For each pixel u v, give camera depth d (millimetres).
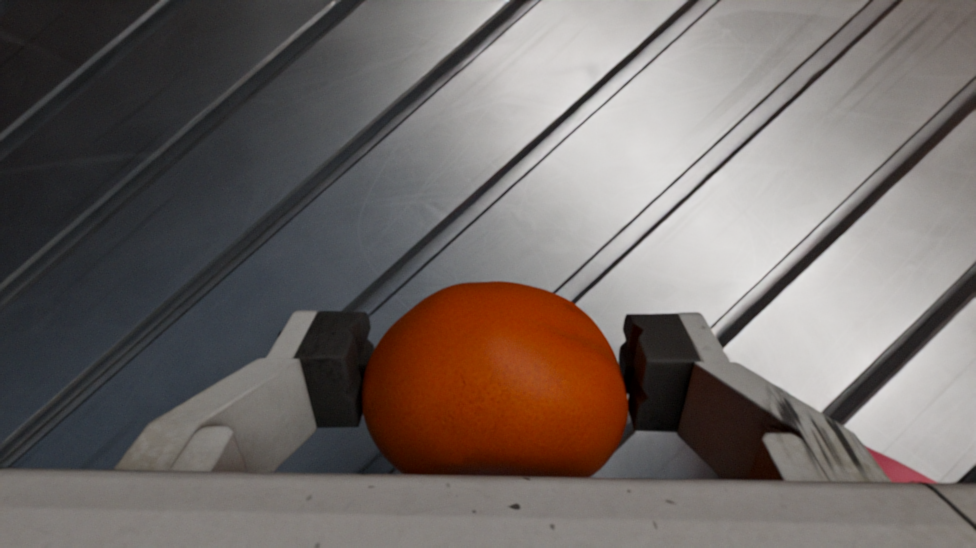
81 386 246
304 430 99
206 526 55
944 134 243
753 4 251
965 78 245
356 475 62
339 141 249
